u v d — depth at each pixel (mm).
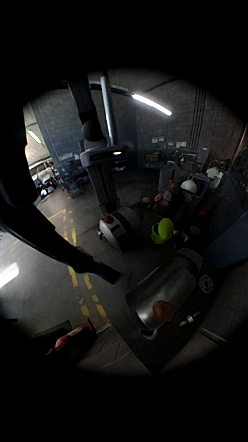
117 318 164
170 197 314
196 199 309
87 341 357
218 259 201
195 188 442
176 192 316
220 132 1139
